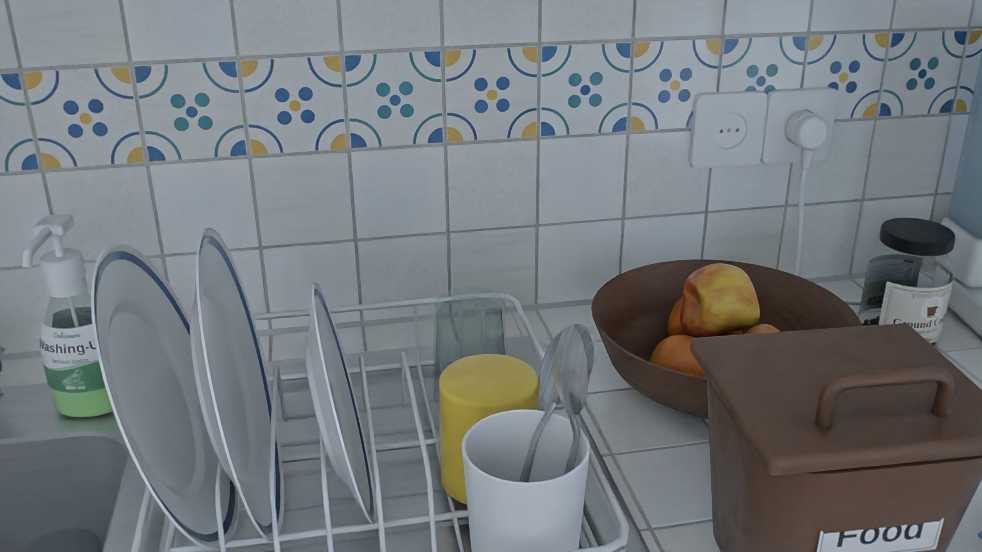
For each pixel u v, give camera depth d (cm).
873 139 105.7
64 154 88.7
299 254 97.7
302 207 95.6
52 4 82.9
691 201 104.3
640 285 95.4
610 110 97.8
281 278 98.5
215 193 93.2
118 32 85.1
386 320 102.8
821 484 55.6
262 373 78.9
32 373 93.2
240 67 88.8
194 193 92.8
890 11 99.4
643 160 101.0
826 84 101.5
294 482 77.5
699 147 100.7
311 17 88.0
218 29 86.7
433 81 92.8
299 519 73.2
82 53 85.2
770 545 59.7
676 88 98.2
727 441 62.4
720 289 82.6
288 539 68.4
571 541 60.4
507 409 67.9
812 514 56.9
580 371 56.5
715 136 100.8
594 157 99.7
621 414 86.0
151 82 87.5
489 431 63.3
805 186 106.4
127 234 93.2
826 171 106.1
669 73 97.4
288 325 100.9
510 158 97.9
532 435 64.3
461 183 98.0
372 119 93.2
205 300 68.1
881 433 56.2
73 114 87.2
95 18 84.2
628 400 88.2
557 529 58.7
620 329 92.6
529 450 62.2
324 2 87.6
